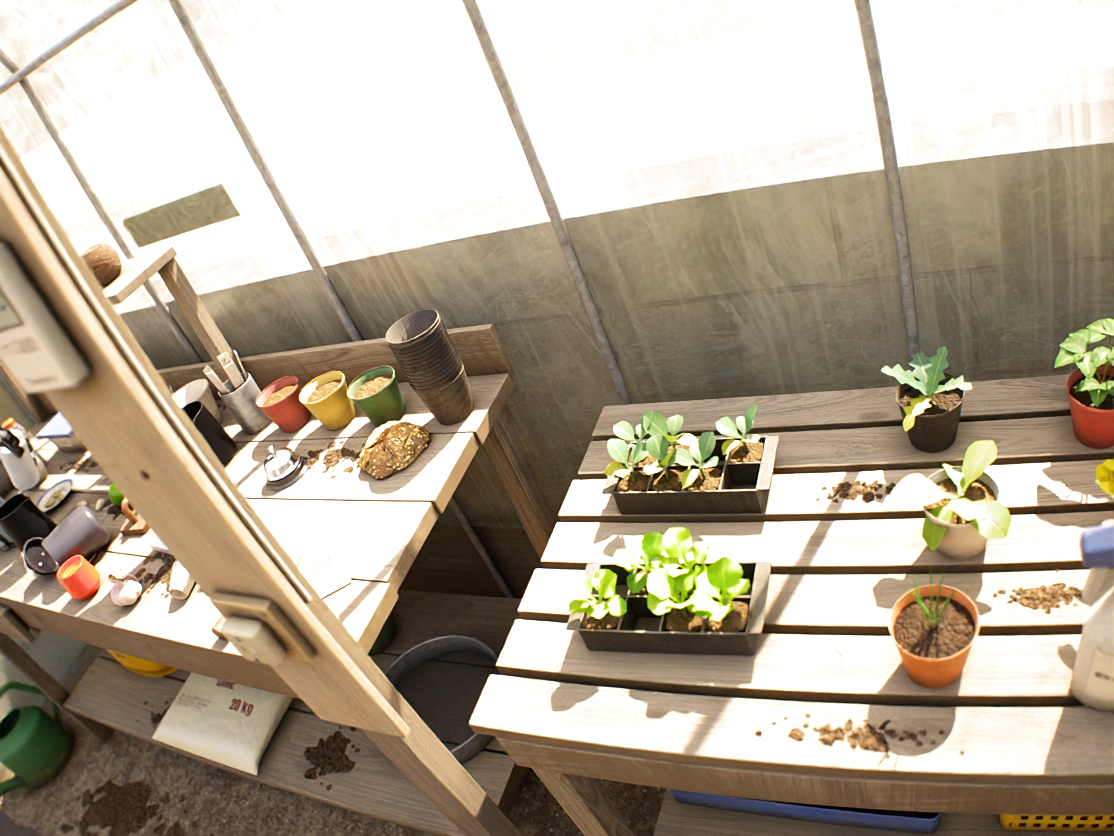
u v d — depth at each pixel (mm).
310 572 1104
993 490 819
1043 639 722
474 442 1252
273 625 713
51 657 2339
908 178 1068
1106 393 801
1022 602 764
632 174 1219
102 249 1378
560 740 854
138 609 1181
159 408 615
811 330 1289
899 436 1027
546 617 1016
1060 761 619
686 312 1352
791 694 802
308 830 1657
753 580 919
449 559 1986
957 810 697
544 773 973
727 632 836
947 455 968
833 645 821
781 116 1067
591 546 1077
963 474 830
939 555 857
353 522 1170
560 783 980
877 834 1080
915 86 984
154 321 1877
